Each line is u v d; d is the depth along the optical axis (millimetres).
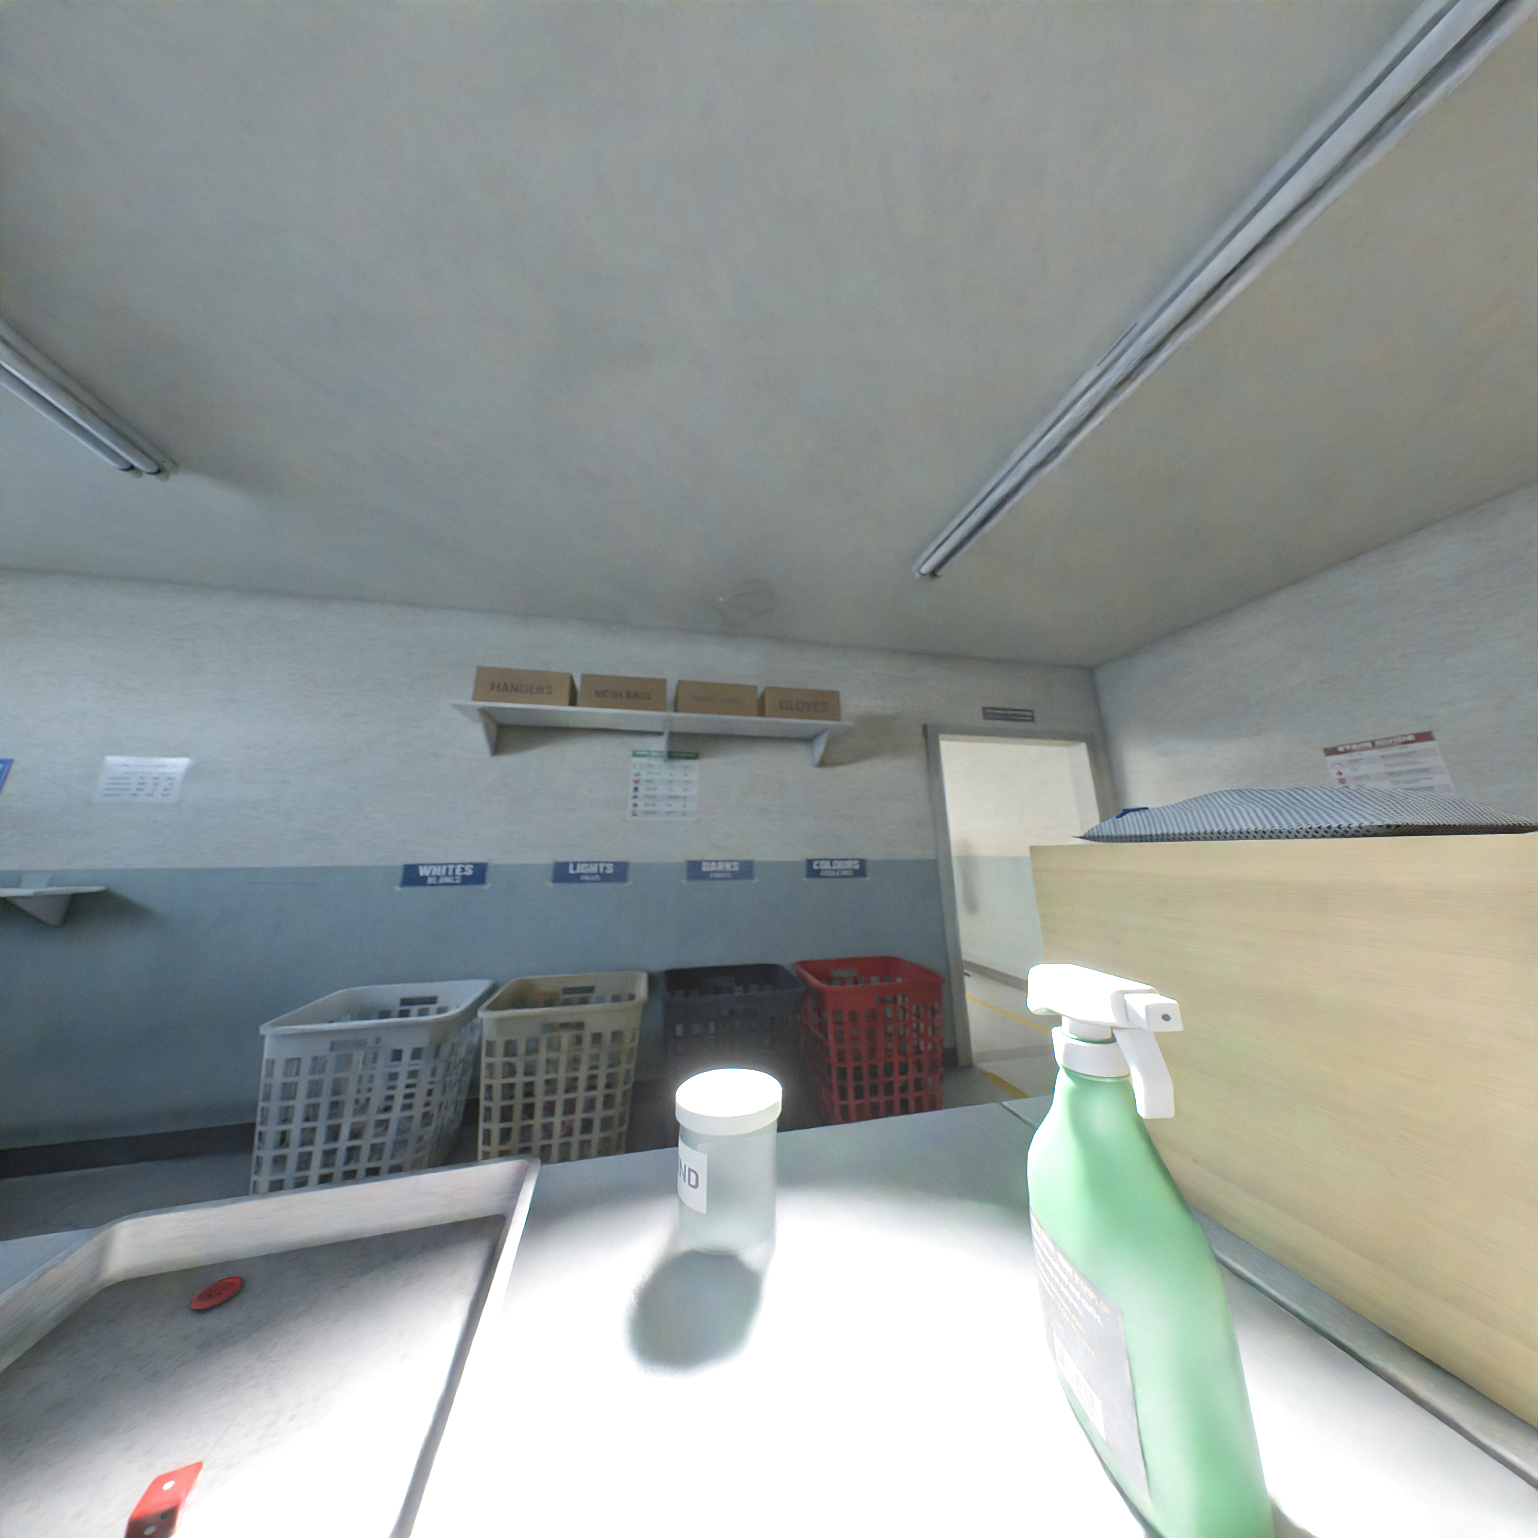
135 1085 1660
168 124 772
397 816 2035
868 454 1424
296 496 1571
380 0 662
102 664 1938
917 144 801
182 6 665
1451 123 782
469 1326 286
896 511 1663
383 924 1931
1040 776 3474
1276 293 1020
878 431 1346
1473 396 1256
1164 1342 204
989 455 1431
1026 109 764
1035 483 1446
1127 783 2835
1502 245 942
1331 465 1479
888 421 1315
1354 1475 217
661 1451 228
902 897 2440
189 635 2031
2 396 1223
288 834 1935
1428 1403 247
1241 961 357
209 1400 248
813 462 1451
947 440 1377
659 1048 2037
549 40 695
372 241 921
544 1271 327
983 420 1314
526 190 852
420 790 2078
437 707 2176
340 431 1332
